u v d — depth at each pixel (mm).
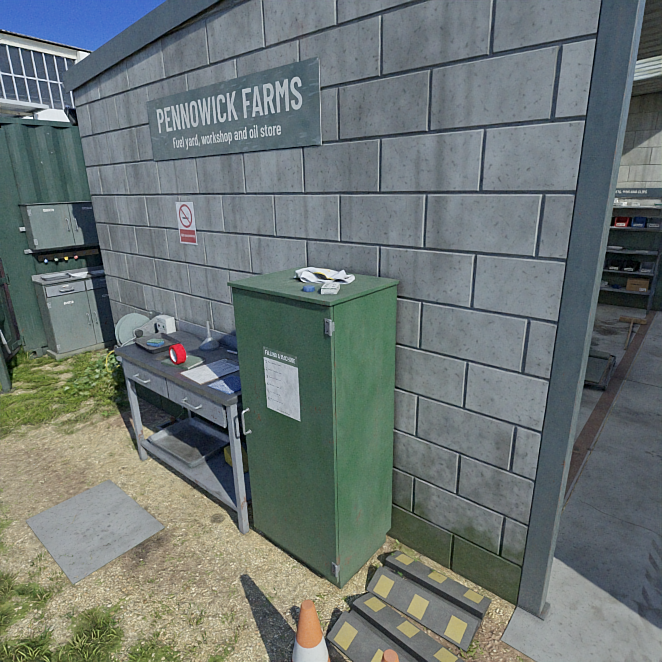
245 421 2190
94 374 4368
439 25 1593
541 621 1937
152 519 2590
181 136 2719
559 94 1412
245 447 3011
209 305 2993
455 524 2119
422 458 2147
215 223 2727
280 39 2062
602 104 1346
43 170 4886
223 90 2382
